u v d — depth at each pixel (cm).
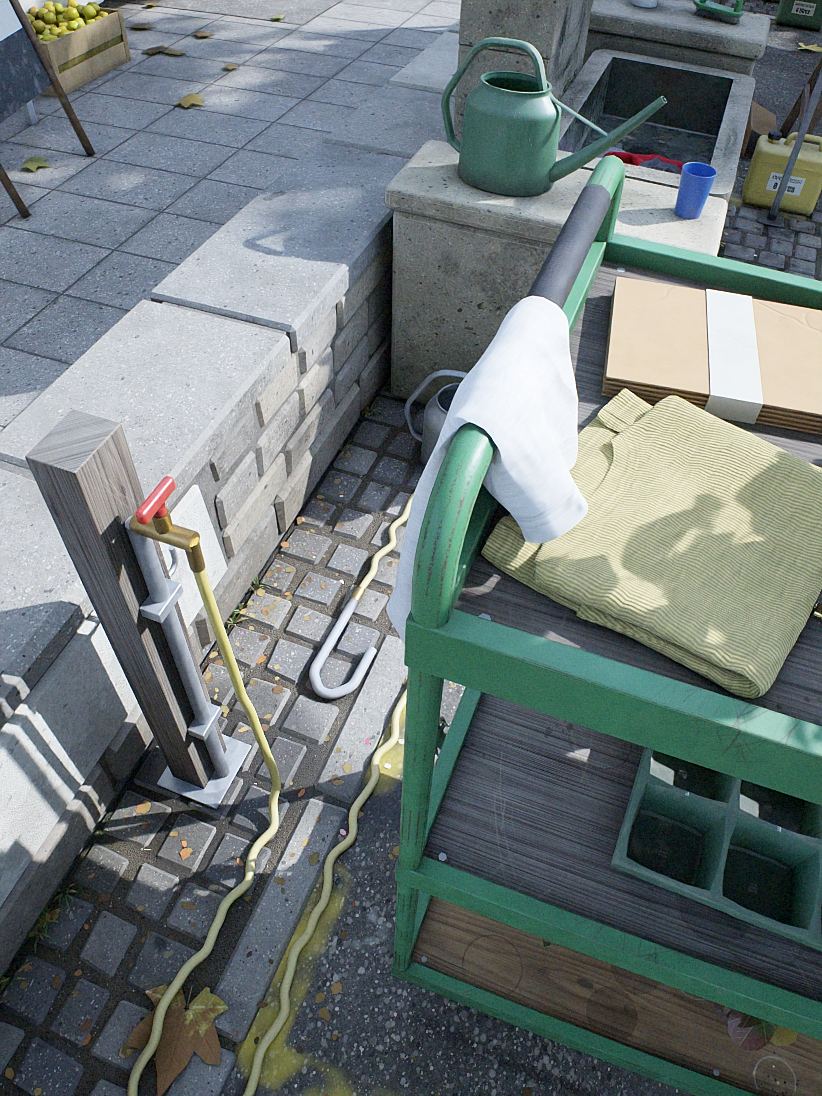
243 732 159.0
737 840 81.3
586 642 47.9
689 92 241.1
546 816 84.0
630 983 113.0
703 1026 109.4
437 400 195.5
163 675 120.9
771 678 44.7
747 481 54.5
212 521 157.5
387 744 156.5
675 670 46.8
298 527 195.4
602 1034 108.6
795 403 60.2
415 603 45.0
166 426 142.5
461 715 89.3
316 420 191.1
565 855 81.3
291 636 174.9
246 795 150.6
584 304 71.3
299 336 166.0
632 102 249.3
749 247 291.4
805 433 60.9
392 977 130.8
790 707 45.4
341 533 193.8
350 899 138.8
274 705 163.1
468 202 175.4
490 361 46.3
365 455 211.2
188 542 95.2
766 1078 105.2
